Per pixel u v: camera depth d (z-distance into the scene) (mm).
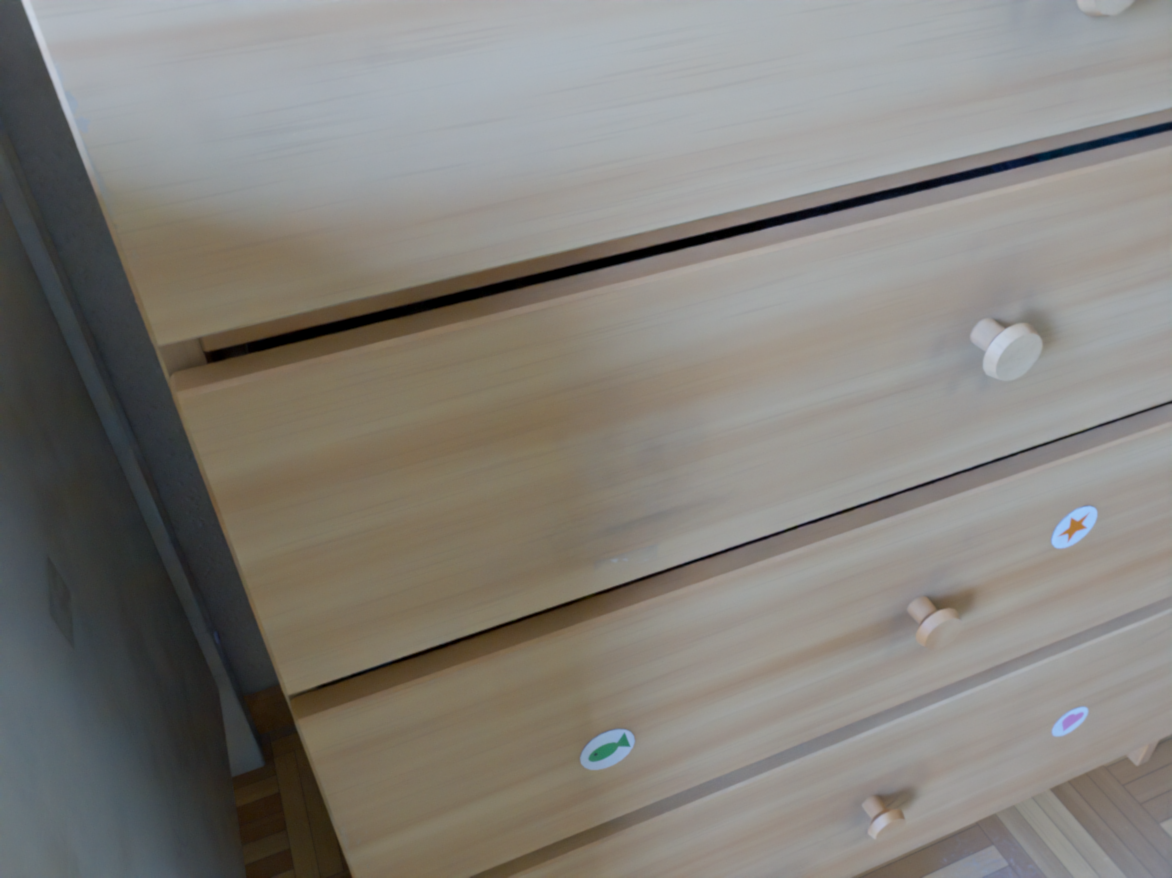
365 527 440
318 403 395
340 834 561
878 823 772
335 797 540
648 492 496
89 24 293
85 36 294
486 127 356
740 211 444
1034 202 482
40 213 717
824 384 500
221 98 318
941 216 464
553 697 563
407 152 350
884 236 458
